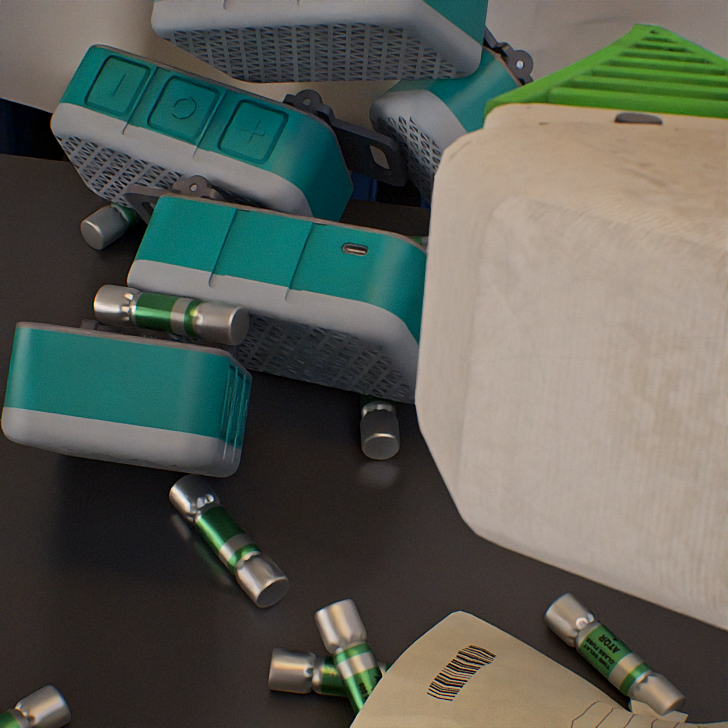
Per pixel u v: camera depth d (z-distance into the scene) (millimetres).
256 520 641
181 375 559
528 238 138
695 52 246
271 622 612
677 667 608
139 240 731
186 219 638
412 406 680
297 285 617
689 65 229
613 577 140
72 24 739
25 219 736
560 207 137
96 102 668
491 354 142
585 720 556
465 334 145
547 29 725
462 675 574
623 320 134
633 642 614
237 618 612
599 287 135
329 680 585
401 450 665
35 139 1335
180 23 620
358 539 637
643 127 155
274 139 653
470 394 144
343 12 589
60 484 646
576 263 136
